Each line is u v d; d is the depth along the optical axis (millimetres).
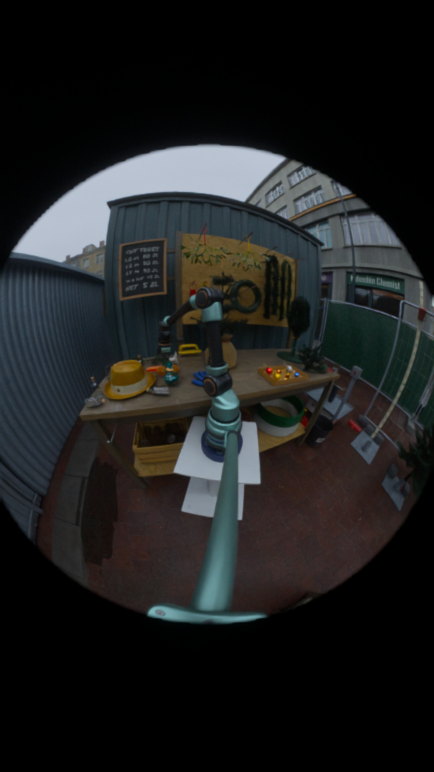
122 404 514
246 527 643
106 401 524
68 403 1280
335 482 780
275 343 1507
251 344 1436
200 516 733
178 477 1013
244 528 638
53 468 713
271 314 1021
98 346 2275
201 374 713
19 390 483
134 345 1130
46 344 868
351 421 1406
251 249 765
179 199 494
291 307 865
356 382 2497
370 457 823
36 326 656
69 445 1055
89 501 637
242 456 531
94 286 1793
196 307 381
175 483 961
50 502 416
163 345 610
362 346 2056
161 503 795
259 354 1073
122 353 1114
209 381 424
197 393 595
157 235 686
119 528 537
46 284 618
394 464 546
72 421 1303
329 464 965
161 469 865
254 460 510
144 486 859
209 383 427
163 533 588
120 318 964
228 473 174
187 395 582
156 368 789
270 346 1490
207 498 850
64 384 1233
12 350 370
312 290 1254
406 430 808
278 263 781
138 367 583
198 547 521
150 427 1087
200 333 1246
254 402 700
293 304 862
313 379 722
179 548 503
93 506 614
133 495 810
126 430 1417
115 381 546
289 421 1018
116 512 644
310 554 321
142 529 583
